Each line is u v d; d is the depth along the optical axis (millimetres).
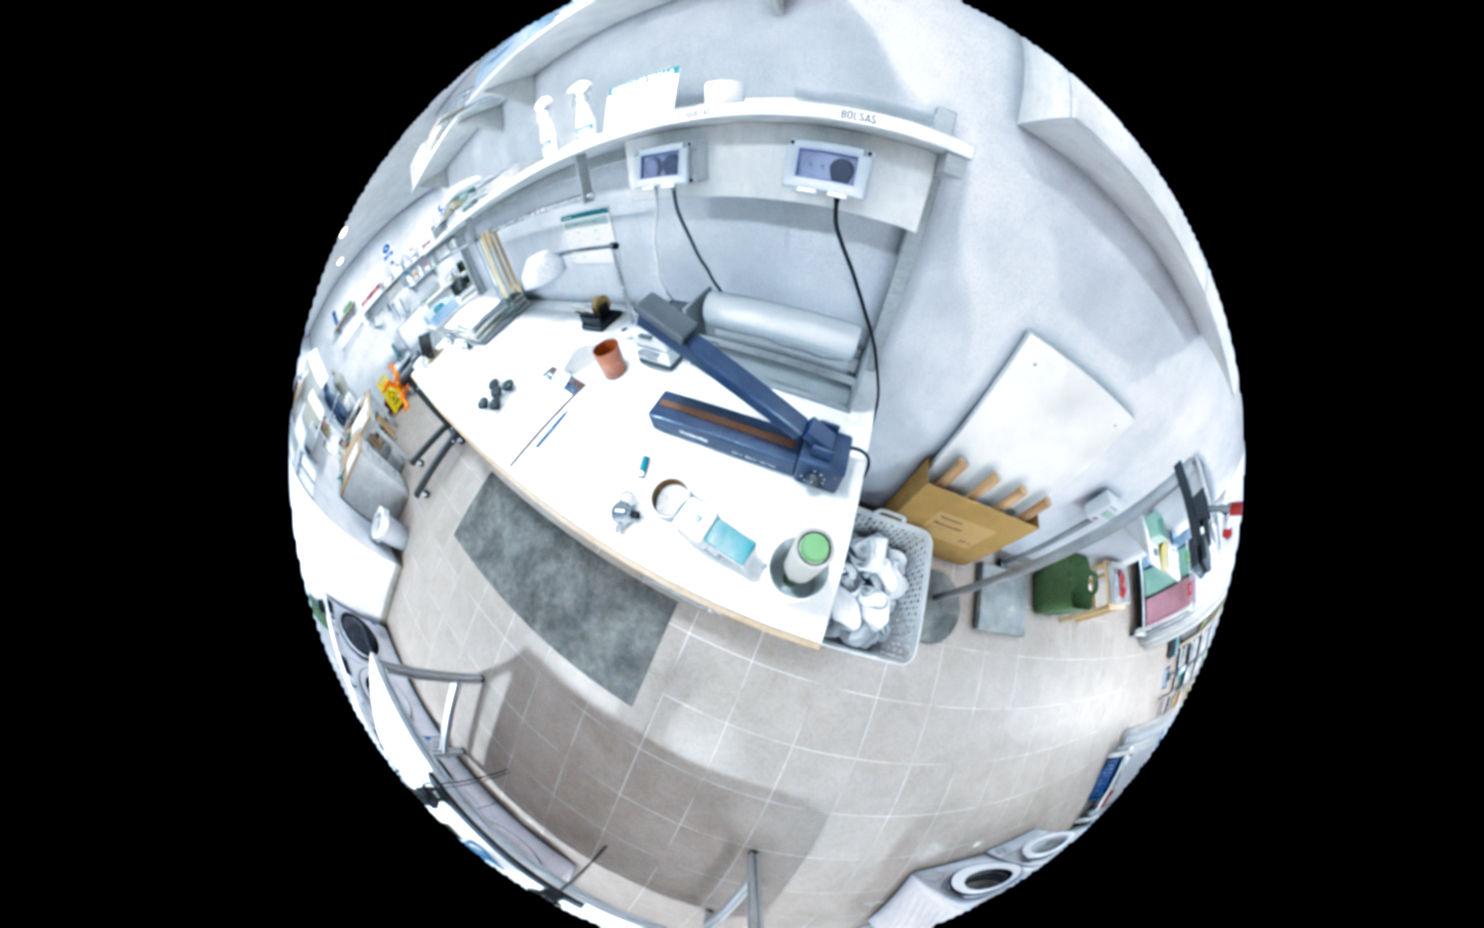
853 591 1098
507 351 824
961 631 1150
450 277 2068
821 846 539
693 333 433
